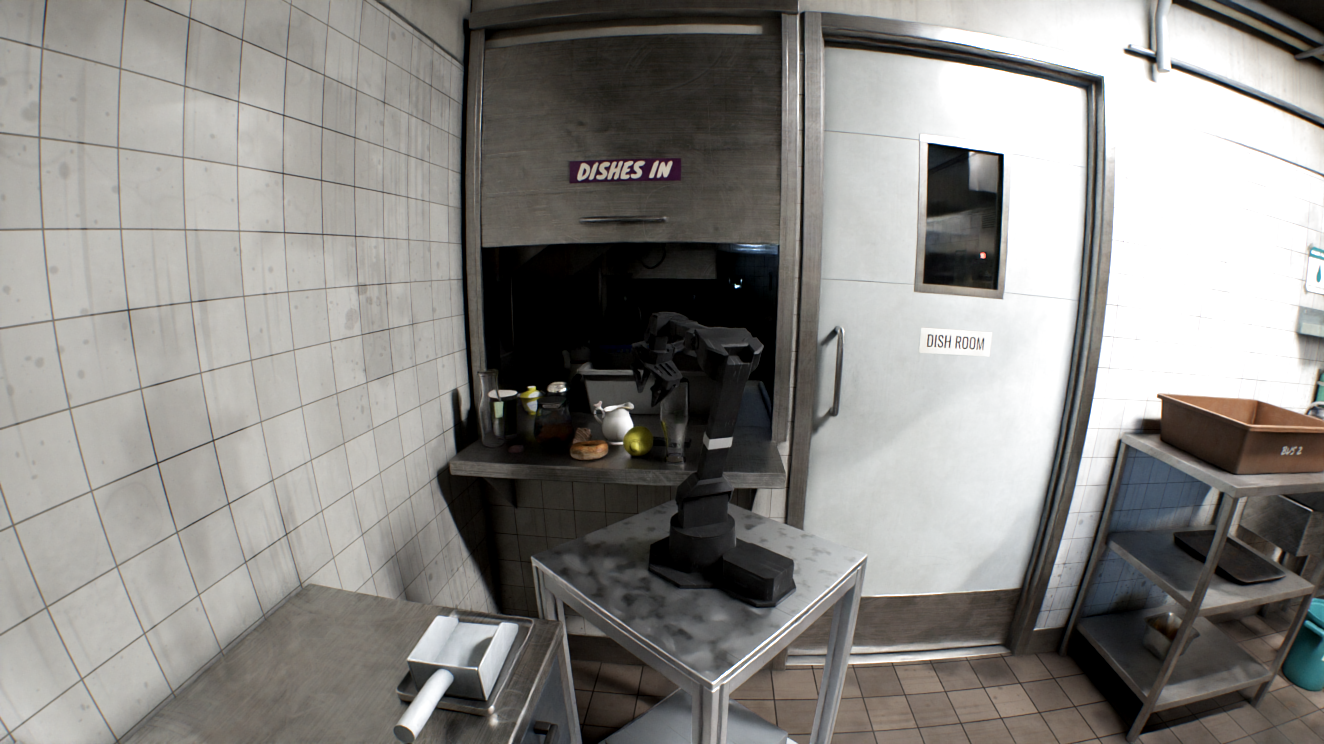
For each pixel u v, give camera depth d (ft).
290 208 2.308
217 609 1.858
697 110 4.059
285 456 2.410
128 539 1.425
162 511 1.605
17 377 0.986
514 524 5.222
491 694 1.901
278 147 2.135
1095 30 3.641
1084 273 4.424
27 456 1.024
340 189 2.706
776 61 3.912
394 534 3.504
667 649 2.404
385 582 3.348
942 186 13.987
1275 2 3.095
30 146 0.915
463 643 2.168
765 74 3.948
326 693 1.757
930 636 5.611
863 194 4.436
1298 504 3.984
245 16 1.695
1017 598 5.446
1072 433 4.727
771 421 5.069
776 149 4.117
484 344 4.642
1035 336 4.670
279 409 2.362
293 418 2.474
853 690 5.162
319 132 2.425
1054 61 3.750
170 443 1.661
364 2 2.528
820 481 5.160
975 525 5.221
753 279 17.154
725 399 2.653
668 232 4.343
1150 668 4.186
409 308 3.664
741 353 2.600
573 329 8.143
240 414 2.081
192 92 1.536
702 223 4.311
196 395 1.804
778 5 3.704
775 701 5.061
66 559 1.146
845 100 4.217
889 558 5.357
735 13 3.815
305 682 1.789
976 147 4.237
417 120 3.437
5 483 0.940
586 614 2.858
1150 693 3.719
